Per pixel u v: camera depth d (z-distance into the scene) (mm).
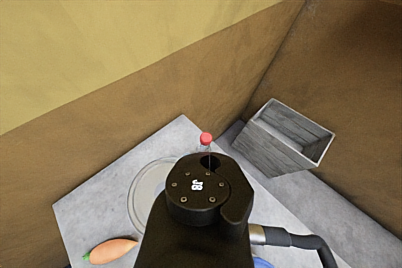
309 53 732
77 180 374
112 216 347
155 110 404
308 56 743
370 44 566
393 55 541
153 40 258
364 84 650
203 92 535
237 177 90
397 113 628
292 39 749
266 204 363
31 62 170
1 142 203
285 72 882
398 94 592
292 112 953
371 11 518
